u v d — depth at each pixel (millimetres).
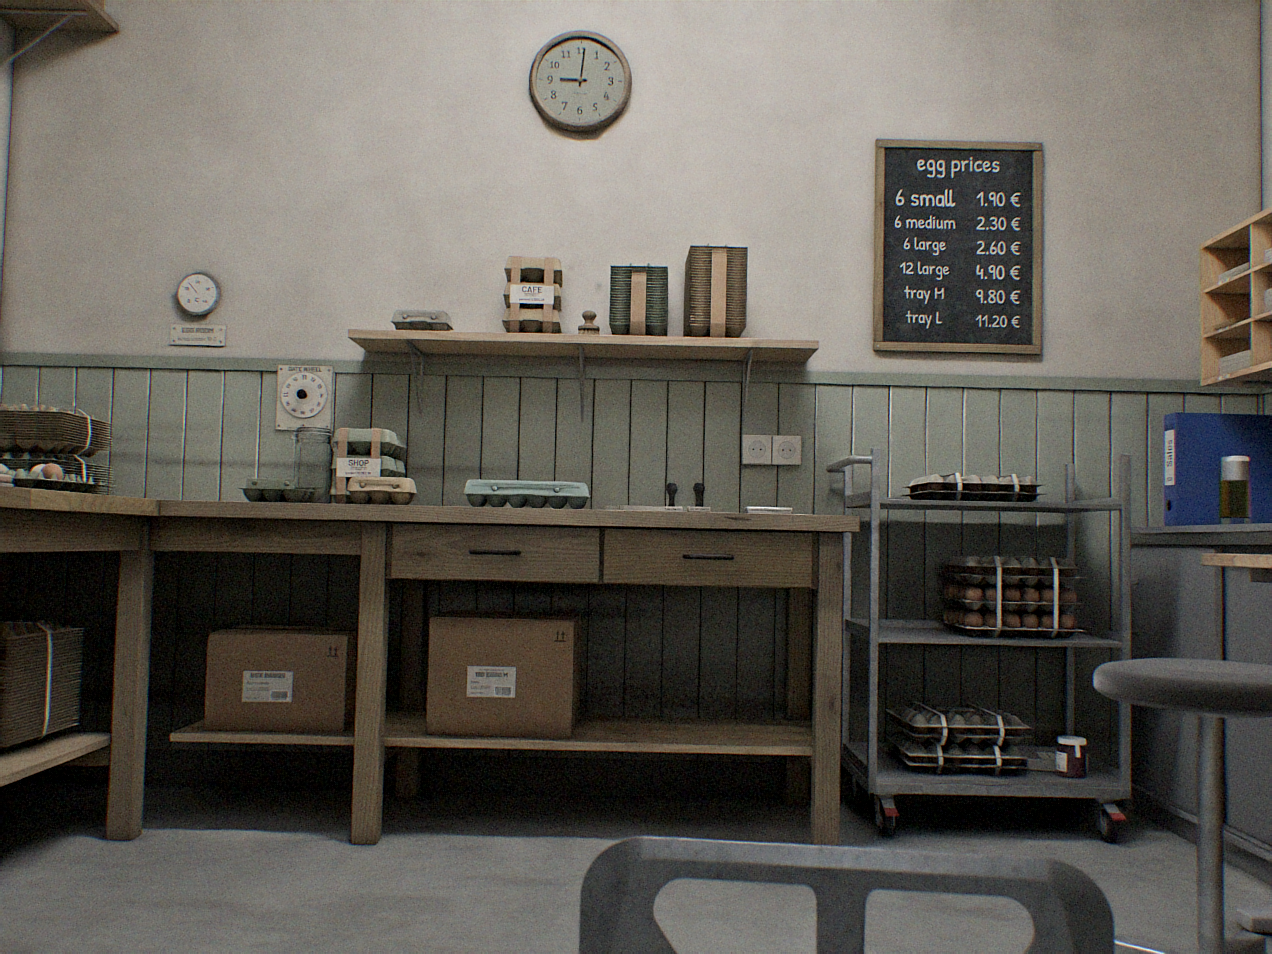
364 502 2867
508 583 3365
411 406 3393
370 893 2365
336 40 3454
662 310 3165
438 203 3428
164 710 3341
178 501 2735
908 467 3389
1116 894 2477
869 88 3452
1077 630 2984
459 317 3409
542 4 3462
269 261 3416
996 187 3426
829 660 2760
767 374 3396
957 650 3360
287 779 3328
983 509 3206
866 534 3378
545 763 3334
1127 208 3435
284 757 3332
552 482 2874
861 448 3392
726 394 3399
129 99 3441
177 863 2547
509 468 3383
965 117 3449
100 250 3416
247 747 3336
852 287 3419
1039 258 3409
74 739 2690
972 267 3413
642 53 3455
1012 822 3110
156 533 2780
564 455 3386
